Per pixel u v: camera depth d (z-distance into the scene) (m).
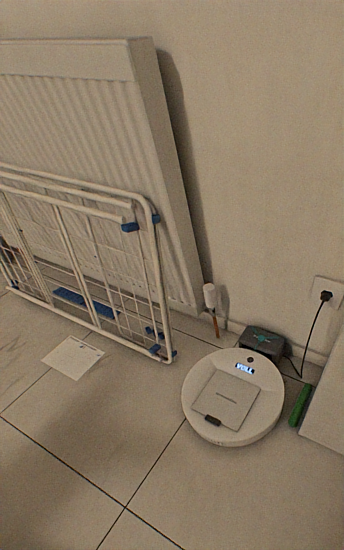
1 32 0.588
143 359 0.984
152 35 0.461
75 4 0.481
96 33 0.500
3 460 0.781
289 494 0.700
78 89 0.505
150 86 0.465
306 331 0.852
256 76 0.436
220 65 0.447
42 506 0.705
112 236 0.805
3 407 0.886
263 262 0.723
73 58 0.460
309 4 0.354
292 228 0.607
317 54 0.384
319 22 0.361
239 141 0.522
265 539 0.644
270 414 0.747
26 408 0.881
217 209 0.665
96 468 0.758
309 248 0.625
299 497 0.695
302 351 0.923
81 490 0.725
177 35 0.445
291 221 0.596
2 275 1.332
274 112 0.460
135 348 0.931
